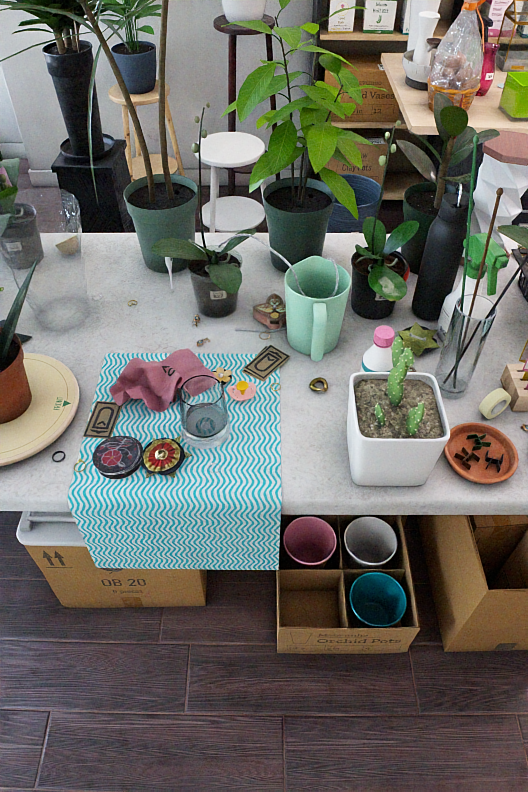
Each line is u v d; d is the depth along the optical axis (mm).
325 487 923
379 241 1136
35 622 1509
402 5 2271
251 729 1341
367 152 2663
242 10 2188
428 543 1599
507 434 994
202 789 1258
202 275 1135
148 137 2873
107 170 1953
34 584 1580
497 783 1260
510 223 1234
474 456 947
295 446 978
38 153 2934
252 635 1490
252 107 1002
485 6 2253
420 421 797
